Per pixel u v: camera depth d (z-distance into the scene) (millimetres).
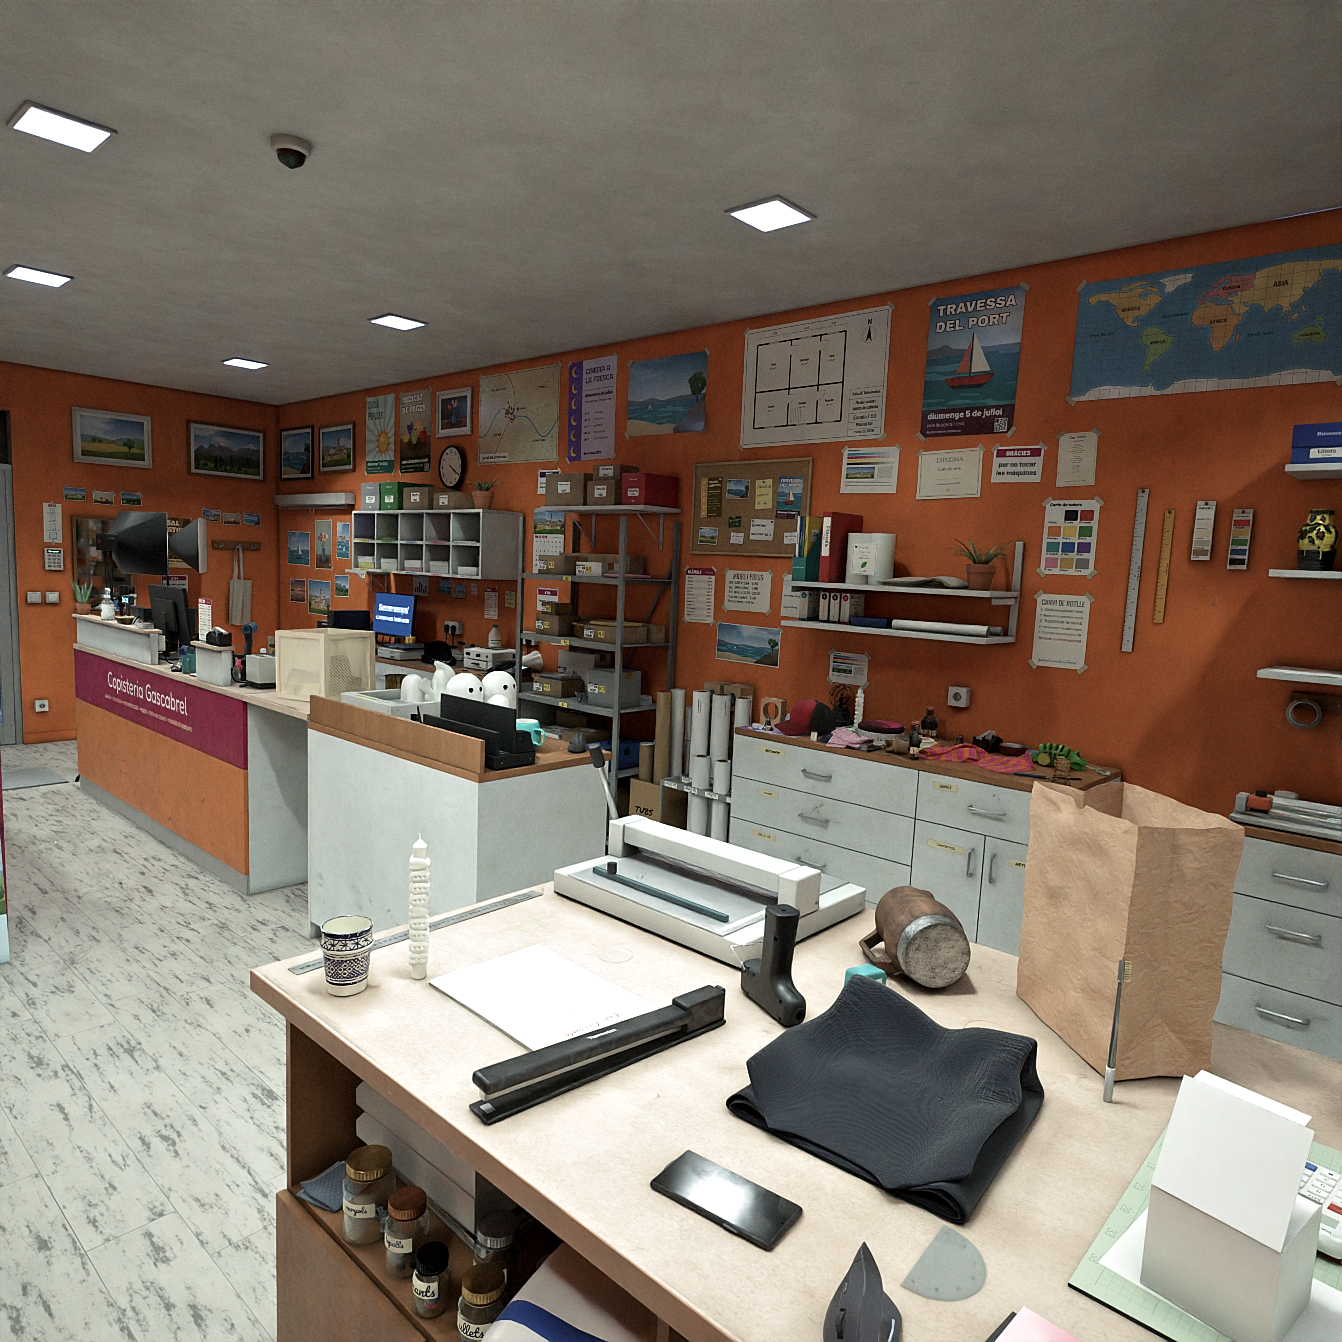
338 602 7707
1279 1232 778
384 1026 1286
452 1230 1485
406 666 5976
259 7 2175
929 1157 1009
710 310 4570
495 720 3073
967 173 2895
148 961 3521
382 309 4829
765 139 2728
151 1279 2003
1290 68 2236
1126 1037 1223
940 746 3744
